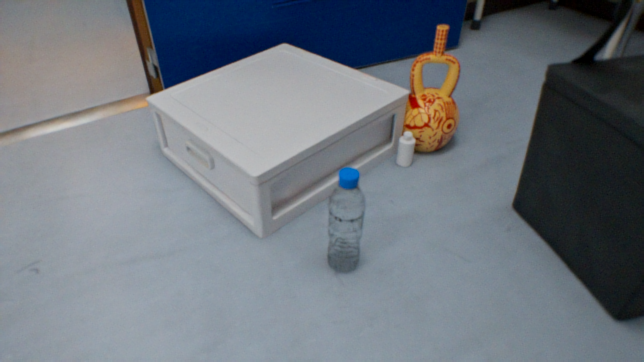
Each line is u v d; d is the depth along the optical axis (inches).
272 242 34.94
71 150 48.22
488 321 27.83
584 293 28.69
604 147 24.41
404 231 34.63
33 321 30.87
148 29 49.58
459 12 56.94
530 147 31.02
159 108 40.13
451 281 30.52
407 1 53.66
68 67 67.13
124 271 33.86
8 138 51.37
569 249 29.65
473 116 46.78
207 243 35.46
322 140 33.95
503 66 55.45
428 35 57.69
